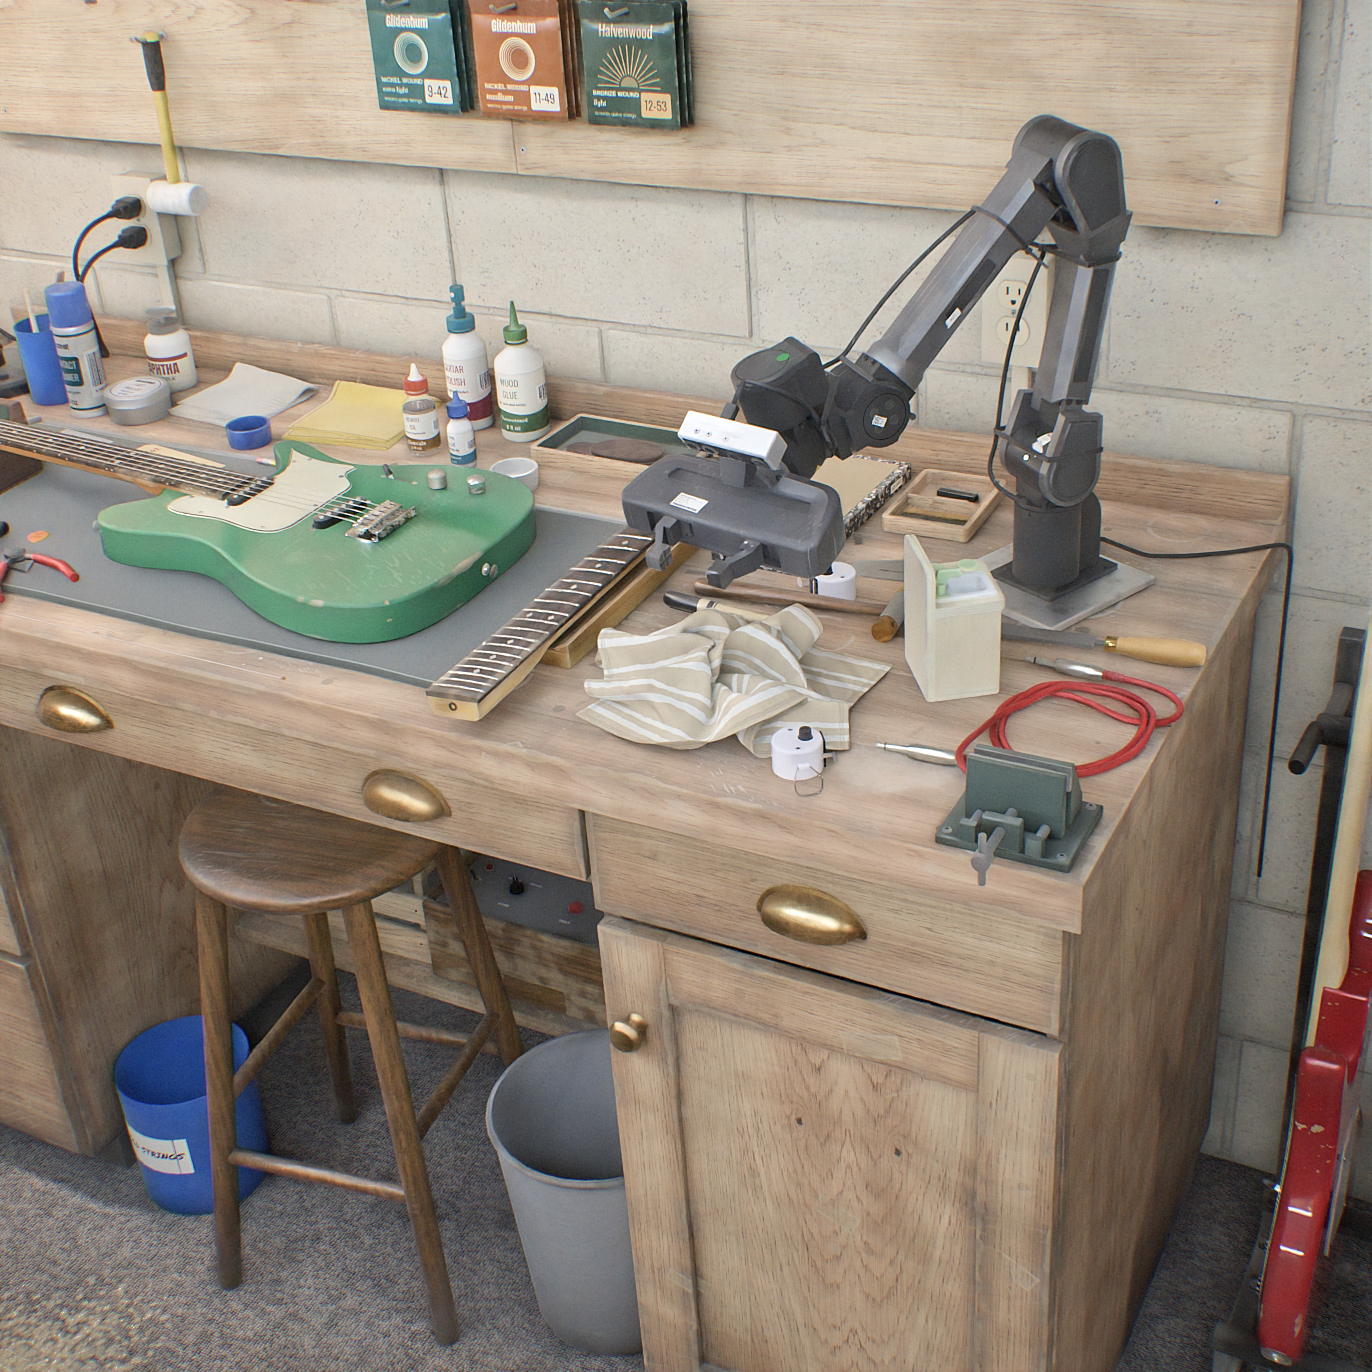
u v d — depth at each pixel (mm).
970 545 1961
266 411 2406
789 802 1573
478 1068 2658
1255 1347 2020
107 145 2514
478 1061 2670
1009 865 1477
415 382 2217
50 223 2631
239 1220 2302
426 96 2137
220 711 1838
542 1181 2052
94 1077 2421
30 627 1939
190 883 2521
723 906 1680
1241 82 1767
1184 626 1785
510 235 2275
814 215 2073
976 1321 1774
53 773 2261
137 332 2604
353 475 2078
